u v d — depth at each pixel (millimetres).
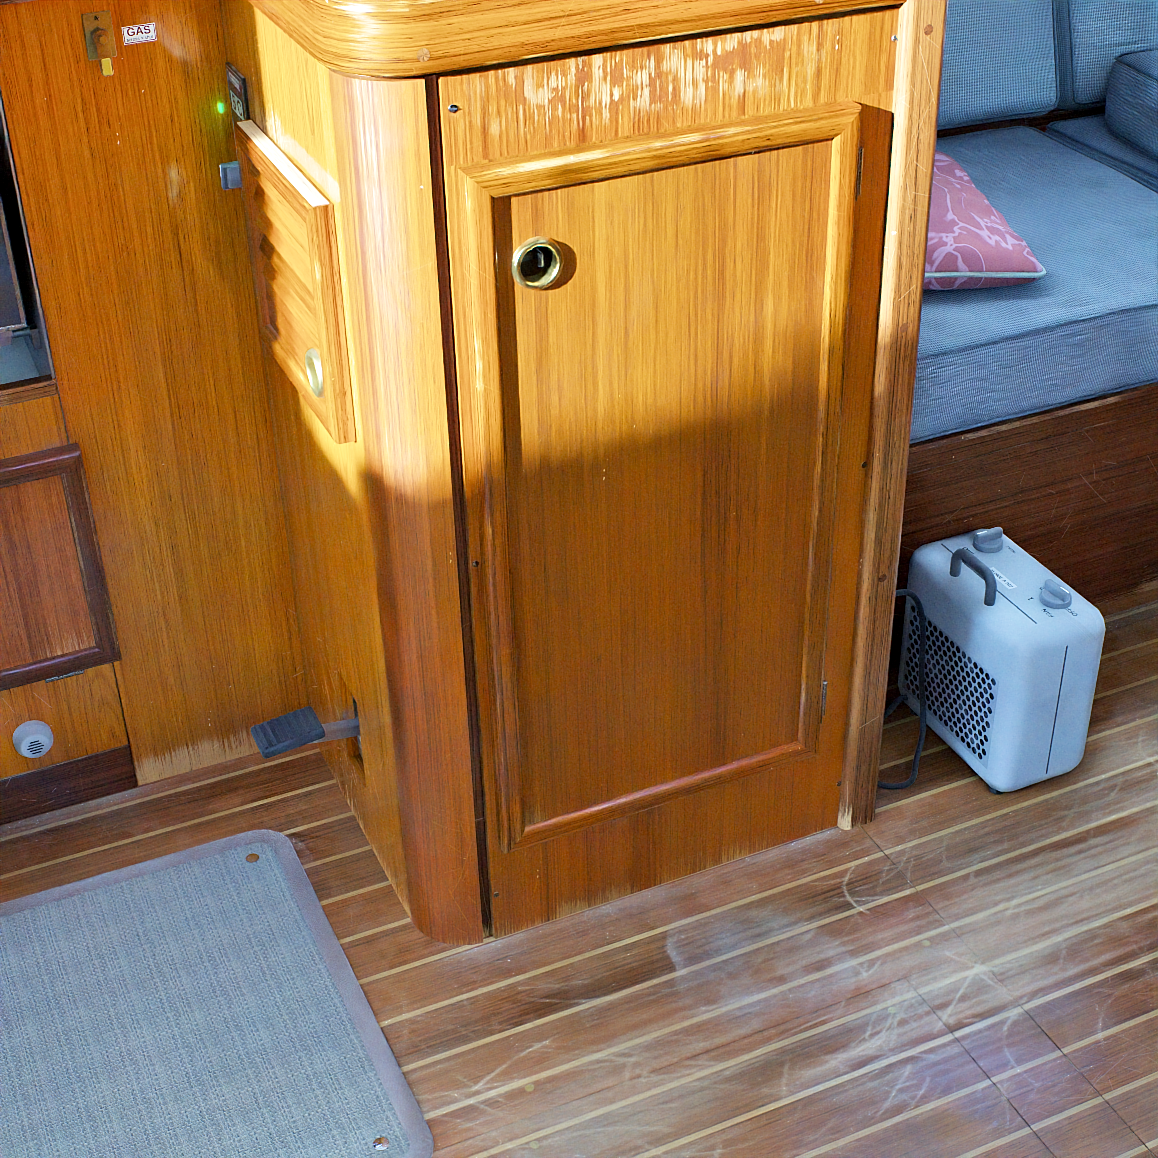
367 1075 1640
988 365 1951
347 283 1431
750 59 1408
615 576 1601
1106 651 2183
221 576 1915
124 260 1693
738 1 1369
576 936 1792
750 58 1407
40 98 1584
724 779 1784
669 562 1620
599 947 1778
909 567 1995
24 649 1844
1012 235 2026
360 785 1884
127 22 1583
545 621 1594
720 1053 1658
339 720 1902
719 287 1491
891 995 1714
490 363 1426
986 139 2459
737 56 1402
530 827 1710
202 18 1609
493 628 1565
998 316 1982
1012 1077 1624
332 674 1876
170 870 1882
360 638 1707
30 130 1595
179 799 1985
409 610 1567
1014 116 2528
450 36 1287
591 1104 1611
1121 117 2422
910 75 1465
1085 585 2234
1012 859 1872
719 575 1653
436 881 1743
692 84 1398
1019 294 2018
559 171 1365
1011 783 1928
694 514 1603
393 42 1278
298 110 1441
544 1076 1640
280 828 1941
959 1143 1563
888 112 1488
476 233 1363
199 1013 1709
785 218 1483
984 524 2102
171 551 1874
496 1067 1650
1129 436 2131
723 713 1746
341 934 1801
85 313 1704
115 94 1611
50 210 1639
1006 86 2496
